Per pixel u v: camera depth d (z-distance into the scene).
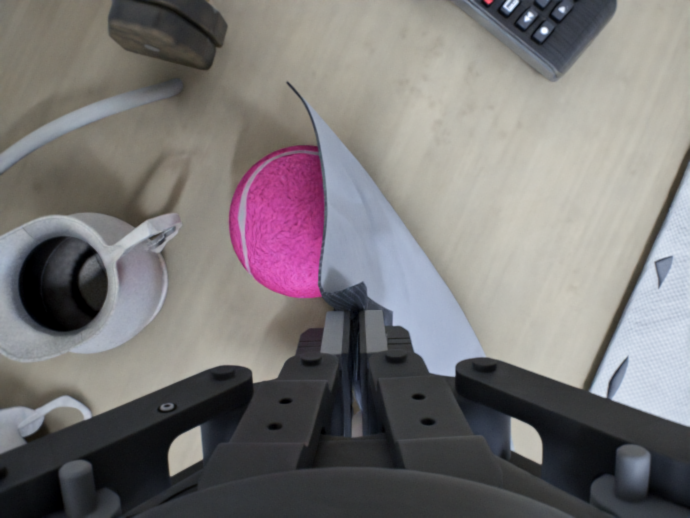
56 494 0.097
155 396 0.122
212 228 0.311
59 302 0.303
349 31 0.311
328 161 0.220
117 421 0.112
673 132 0.301
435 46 0.309
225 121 0.313
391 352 0.137
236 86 0.313
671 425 0.103
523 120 0.305
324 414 0.111
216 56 0.314
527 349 0.301
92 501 0.097
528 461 0.131
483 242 0.304
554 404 0.113
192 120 0.313
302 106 0.311
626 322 0.293
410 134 0.308
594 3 0.285
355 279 0.193
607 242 0.301
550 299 0.301
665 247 0.294
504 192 0.304
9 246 0.256
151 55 0.292
